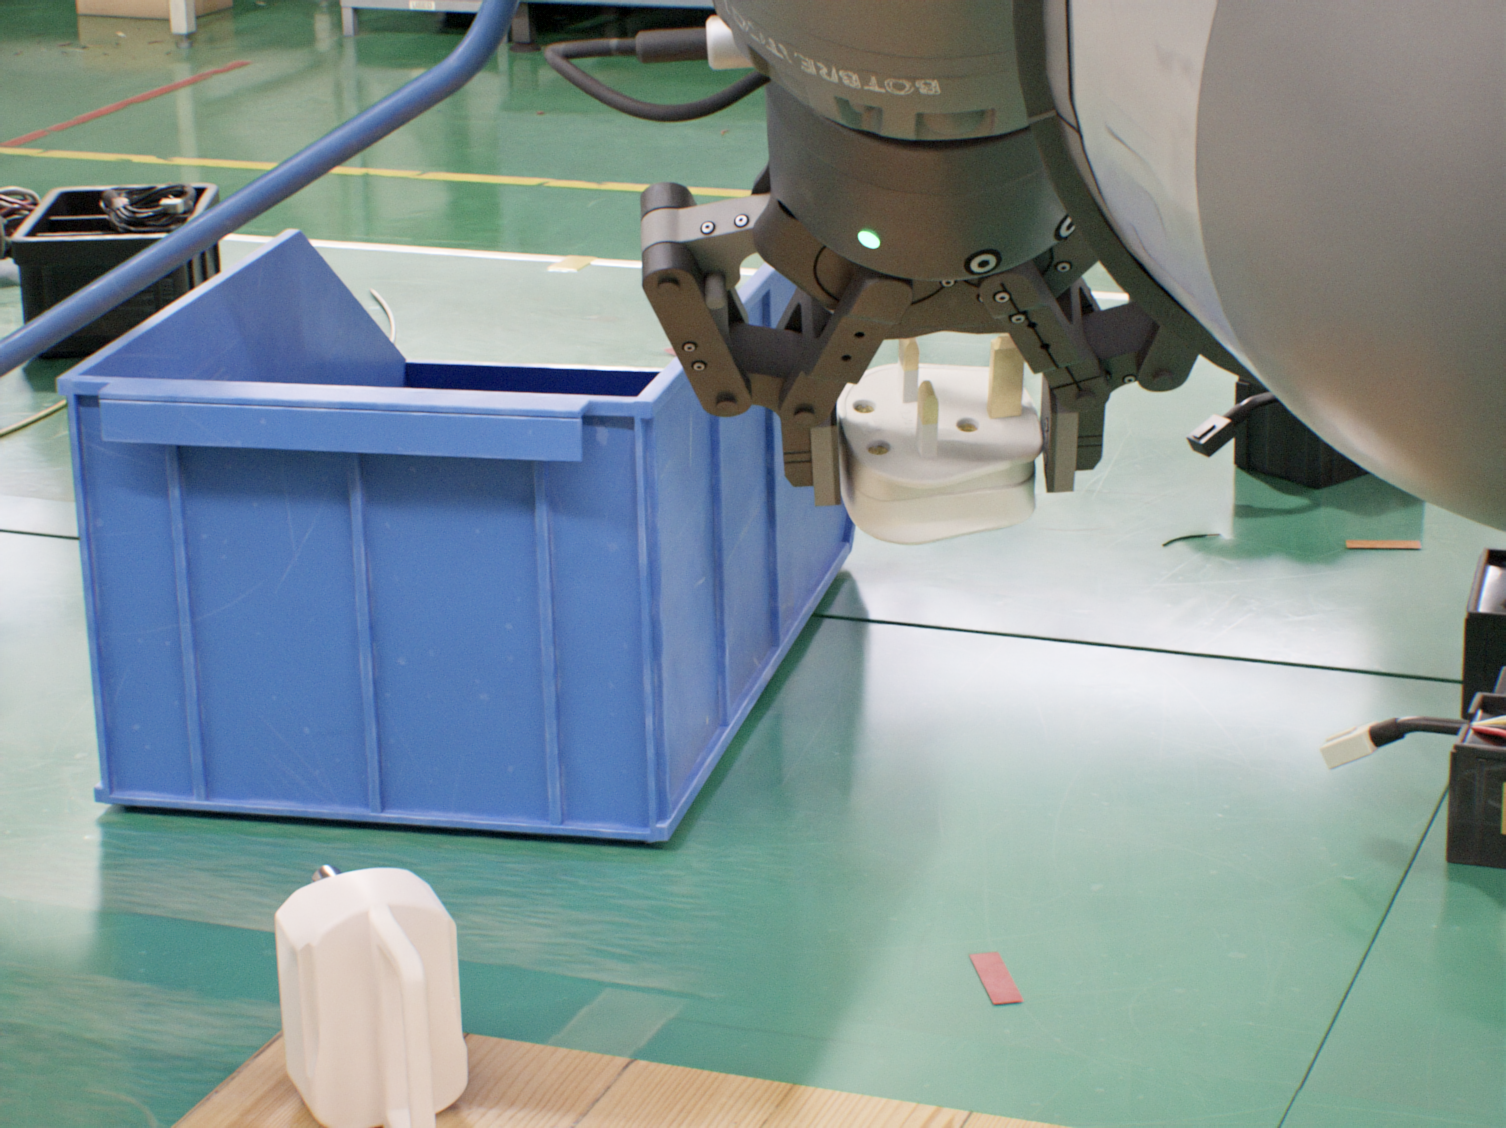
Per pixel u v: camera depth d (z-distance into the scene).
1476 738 1.079
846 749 1.184
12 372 1.693
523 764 1.107
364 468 1.087
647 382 1.399
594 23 7.579
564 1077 0.947
